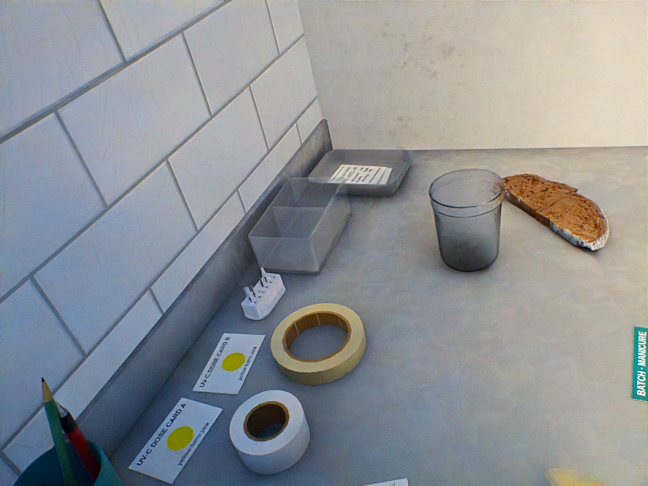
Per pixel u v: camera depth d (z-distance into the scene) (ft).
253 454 1.606
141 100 1.869
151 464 1.770
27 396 1.564
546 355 1.798
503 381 1.751
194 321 2.166
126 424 1.877
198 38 2.118
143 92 1.875
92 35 1.675
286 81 2.757
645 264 2.032
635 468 1.469
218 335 2.187
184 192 2.100
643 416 1.575
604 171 2.541
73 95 1.626
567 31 2.467
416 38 2.710
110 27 1.734
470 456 1.576
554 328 1.879
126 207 1.839
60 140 1.596
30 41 1.500
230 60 2.314
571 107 2.657
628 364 1.715
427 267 2.258
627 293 1.940
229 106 2.328
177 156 2.051
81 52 1.643
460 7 2.556
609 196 2.389
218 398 1.931
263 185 2.623
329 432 1.730
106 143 1.746
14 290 1.502
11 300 1.497
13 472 1.551
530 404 1.669
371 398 1.798
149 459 1.786
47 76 1.548
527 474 1.506
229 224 2.387
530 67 2.610
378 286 2.225
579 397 1.657
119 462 1.807
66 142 1.614
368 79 2.928
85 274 1.708
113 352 1.837
